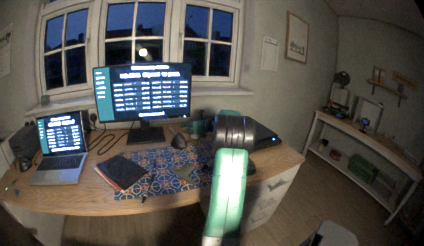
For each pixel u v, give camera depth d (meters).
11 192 0.189
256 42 1.047
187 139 0.838
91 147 0.663
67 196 0.352
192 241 0.875
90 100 0.762
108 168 0.524
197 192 0.495
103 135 0.794
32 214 0.357
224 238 0.266
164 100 0.791
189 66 0.761
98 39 0.774
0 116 0.372
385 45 0.681
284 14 1.018
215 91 1.084
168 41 0.980
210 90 1.107
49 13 0.464
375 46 0.862
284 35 1.110
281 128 1.584
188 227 0.990
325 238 0.113
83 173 0.483
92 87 0.877
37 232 0.316
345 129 1.254
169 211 1.119
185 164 0.594
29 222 0.289
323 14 1.180
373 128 1.115
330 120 1.459
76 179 0.424
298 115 1.635
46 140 0.480
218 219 0.285
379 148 0.792
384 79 0.809
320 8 1.126
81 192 0.393
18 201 0.189
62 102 0.724
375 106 1.062
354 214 0.818
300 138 1.880
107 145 0.704
